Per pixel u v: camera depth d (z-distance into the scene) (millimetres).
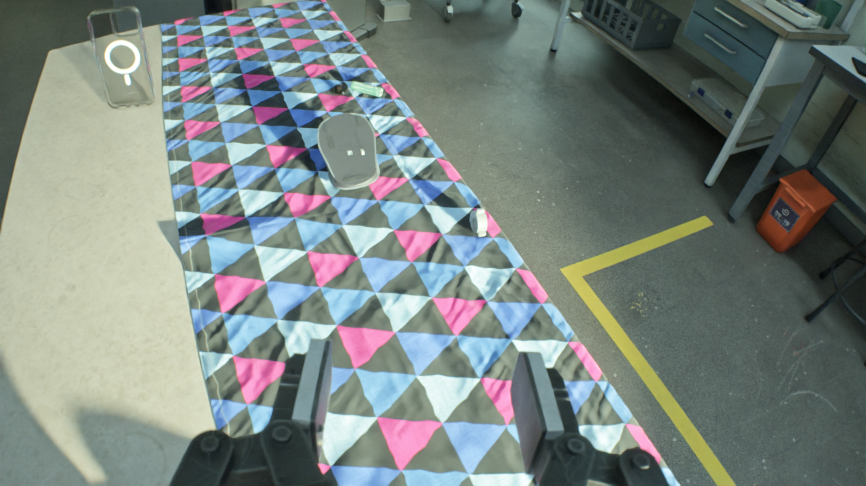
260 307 497
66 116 683
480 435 432
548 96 2281
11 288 461
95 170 606
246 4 1465
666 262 1627
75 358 423
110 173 605
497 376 475
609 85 2449
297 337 479
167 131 675
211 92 753
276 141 682
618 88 2441
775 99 2059
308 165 654
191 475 110
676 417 1230
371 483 391
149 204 576
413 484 395
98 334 446
